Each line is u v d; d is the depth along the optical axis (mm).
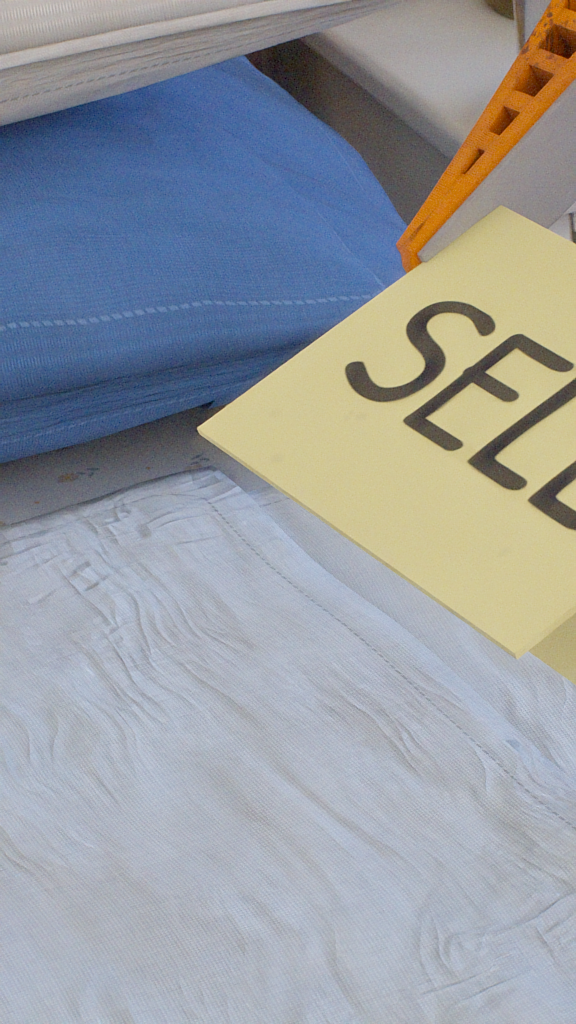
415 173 1341
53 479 1009
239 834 784
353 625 882
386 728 826
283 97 1208
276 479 354
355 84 1397
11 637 898
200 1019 709
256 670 864
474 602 326
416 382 359
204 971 728
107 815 799
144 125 1010
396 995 710
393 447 351
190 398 959
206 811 796
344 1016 705
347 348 369
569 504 333
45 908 760
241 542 940
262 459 358
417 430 352
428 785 796
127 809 801
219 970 727
